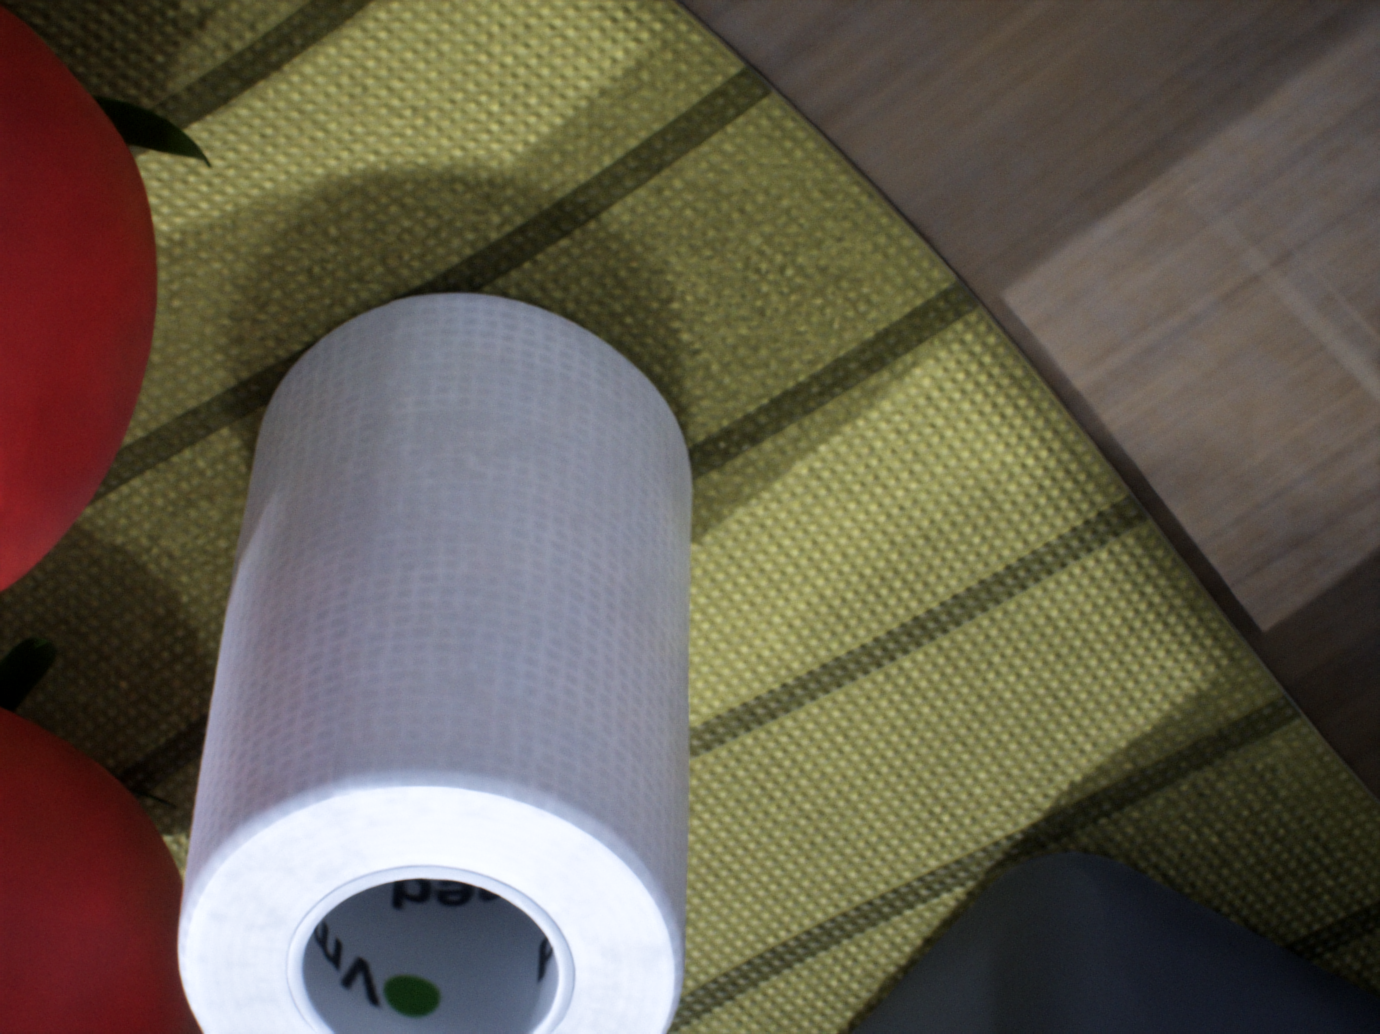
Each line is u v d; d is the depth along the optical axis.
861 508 0.418
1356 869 0.447
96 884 0.391
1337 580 0.426
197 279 0.402
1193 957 0.432
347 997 0.363
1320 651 0.431
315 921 0.351
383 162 0.393
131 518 0.420
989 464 0.415
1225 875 0.448
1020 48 0.388
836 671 0.431
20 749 0.396
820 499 0.417
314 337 0.406
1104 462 0.415
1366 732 0.438
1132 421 0.413
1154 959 0.426
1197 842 0.445
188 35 0.385
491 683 0.353
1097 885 0.433
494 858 0.347
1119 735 0.436
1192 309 0.405
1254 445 0.415
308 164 0.394
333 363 0.398
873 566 0.422
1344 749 0.439
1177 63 0.389
